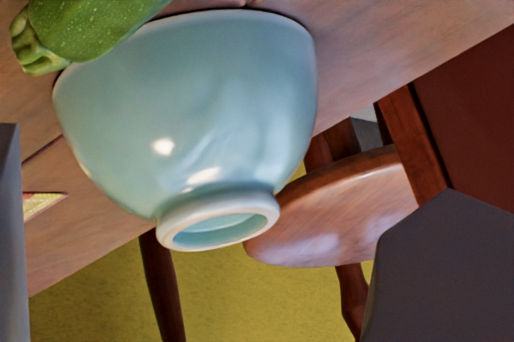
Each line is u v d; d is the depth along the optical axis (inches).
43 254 26.01
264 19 17.25
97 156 17.46
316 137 64.44
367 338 4.66
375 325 4.75
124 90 16.80
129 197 17.70
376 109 55.35
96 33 13.88
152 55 16.69
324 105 21.52
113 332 73.80
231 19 16.94
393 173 42.26
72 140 17.89
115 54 16.86
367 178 42.25
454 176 33.33
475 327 4.87
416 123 34.17
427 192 34.07
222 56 16.76
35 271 27.08
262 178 17.61
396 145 34.73
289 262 50.22
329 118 22.20
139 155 16.99
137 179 17.27
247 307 84.24
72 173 21.78
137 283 77.14
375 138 106.37
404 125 34.48
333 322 90.96
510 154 31.99
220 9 16.95
